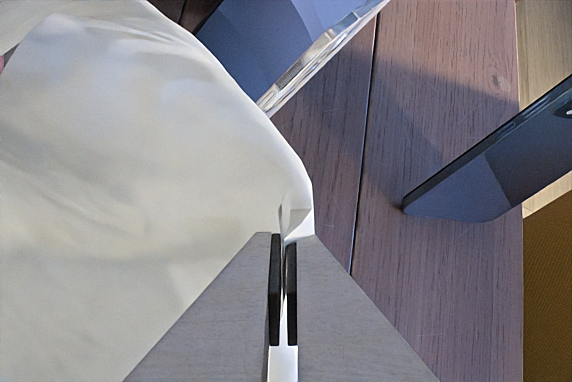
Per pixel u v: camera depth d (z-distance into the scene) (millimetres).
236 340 152
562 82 446
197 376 140
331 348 148
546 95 453
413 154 578
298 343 150
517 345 551
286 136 528
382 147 566
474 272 560
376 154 560
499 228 591
